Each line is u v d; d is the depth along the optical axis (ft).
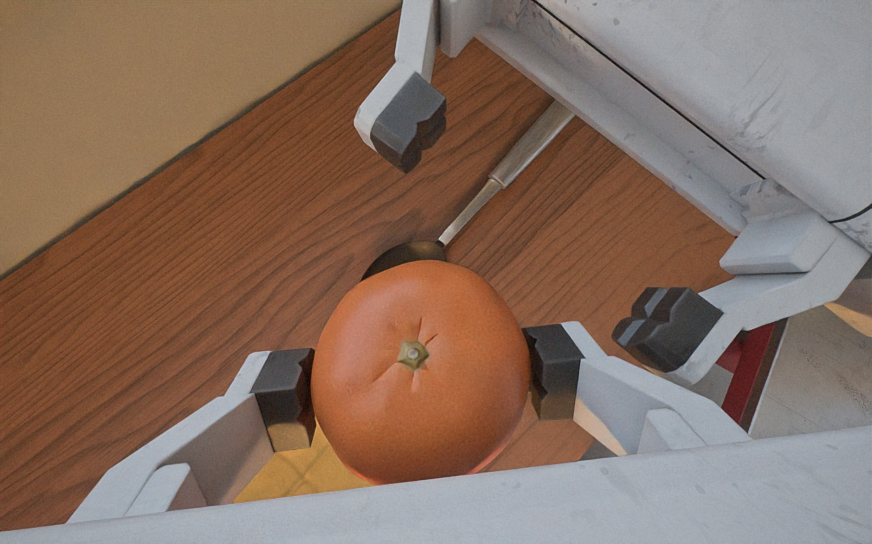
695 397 0.226
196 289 1.162
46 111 0.941
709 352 0.268
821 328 1.401
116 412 1.073
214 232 1.204
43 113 0.940
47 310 1.122
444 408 0.236
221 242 1.198
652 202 1.321
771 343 1.415
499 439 0.253
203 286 1.165
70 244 1.168
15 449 1.038
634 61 0.262
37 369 1.085
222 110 1.302
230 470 0.245
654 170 0.347
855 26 0.248
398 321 0.255
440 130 0.325
